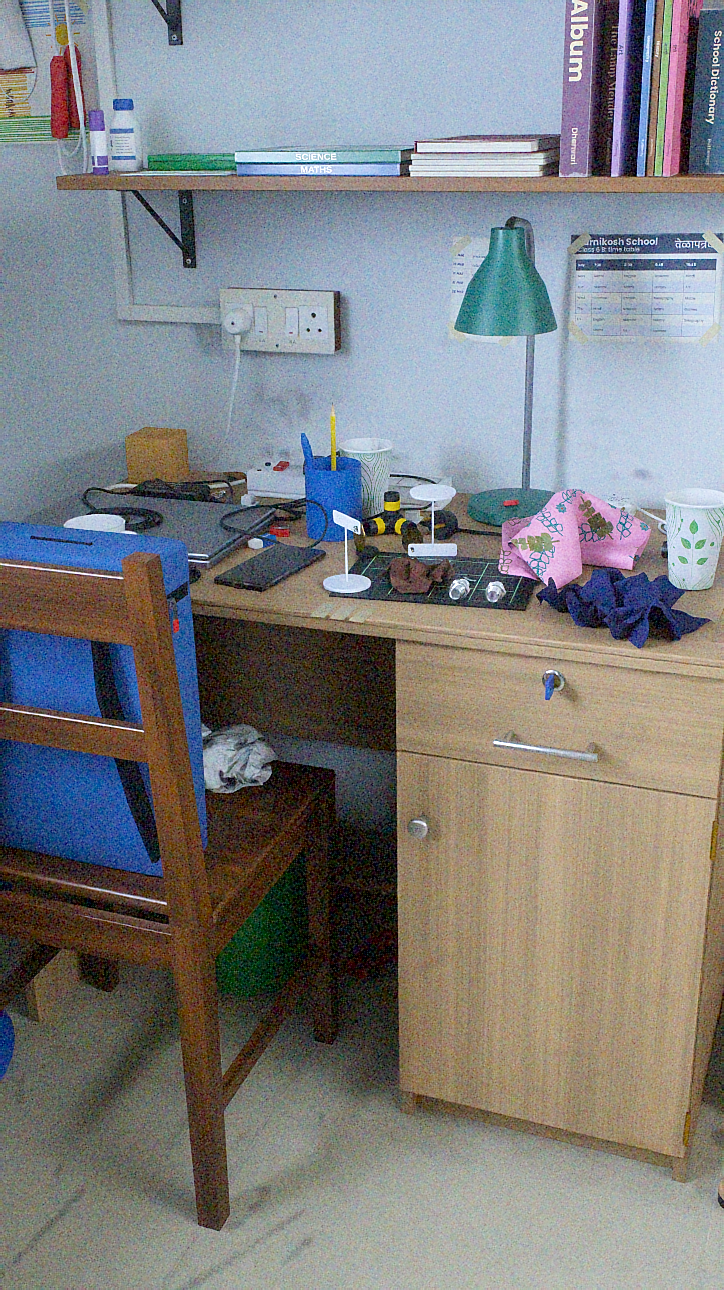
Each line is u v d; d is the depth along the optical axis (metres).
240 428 2.190
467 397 2.033
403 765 1.653
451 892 1.695
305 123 1.971
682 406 1.924
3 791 1.656
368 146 1.867
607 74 1.658
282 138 1.992
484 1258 1.645
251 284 2.093
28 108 2.119
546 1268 1.629
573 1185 1.752
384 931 2.214
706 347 1.883
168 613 1.369
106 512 1.900
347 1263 1.642
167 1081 1.952
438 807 1.657
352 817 2.389
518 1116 1.787
